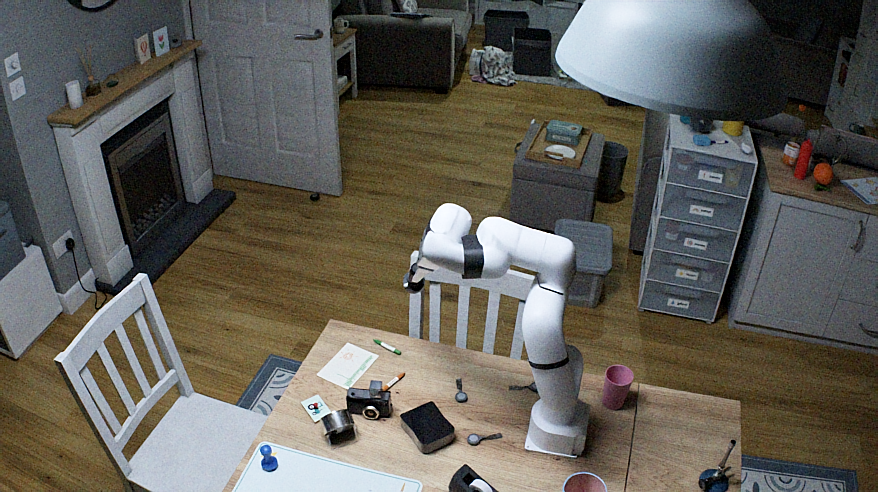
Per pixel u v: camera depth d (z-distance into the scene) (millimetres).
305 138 3858
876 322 2743
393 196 4024
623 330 3073
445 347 1896
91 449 2445
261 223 3792
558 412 1533
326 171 3936
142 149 3310
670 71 766
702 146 2665
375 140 4632
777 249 2743
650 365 2884
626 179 4227
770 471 2368
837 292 2738
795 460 2401
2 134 2561
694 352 2943
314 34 3445
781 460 2406
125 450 2458
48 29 2581
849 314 2775
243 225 3776
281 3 3408
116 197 3210
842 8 5848
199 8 3578
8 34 2350
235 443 1964
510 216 3667
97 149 2936
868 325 2768
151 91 3247
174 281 3355
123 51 3141
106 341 2972
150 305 1899
